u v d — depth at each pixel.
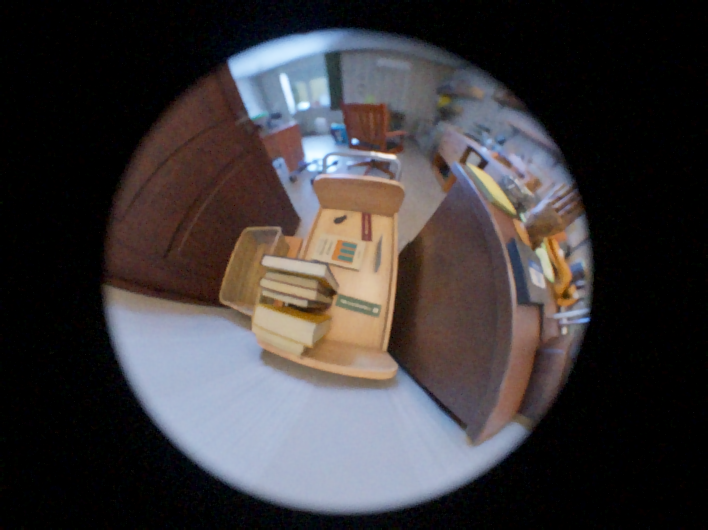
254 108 1.057
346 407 0.122
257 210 0.620
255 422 0.053
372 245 0.453
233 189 0.401
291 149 1.284
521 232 0.072
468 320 0.122
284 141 1.071
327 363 0.196
